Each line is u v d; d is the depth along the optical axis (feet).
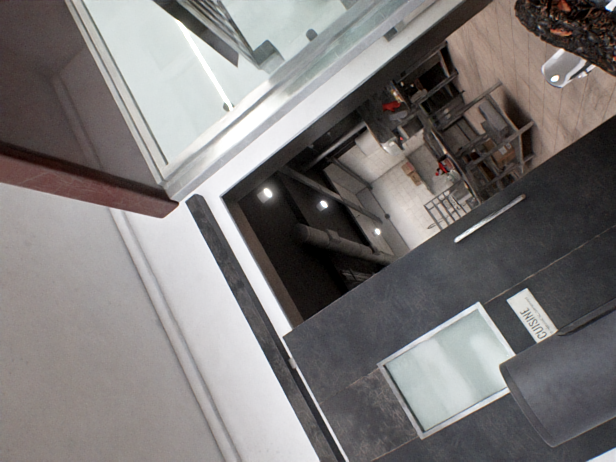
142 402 7.313
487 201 6.773
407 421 6.888
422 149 39.005
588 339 0.878
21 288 6.758
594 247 6.214
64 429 6.036
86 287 7.783
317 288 19.742
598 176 6.277
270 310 8.095
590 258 6.219
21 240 7.267
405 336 7.019
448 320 6.803
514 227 6.604
